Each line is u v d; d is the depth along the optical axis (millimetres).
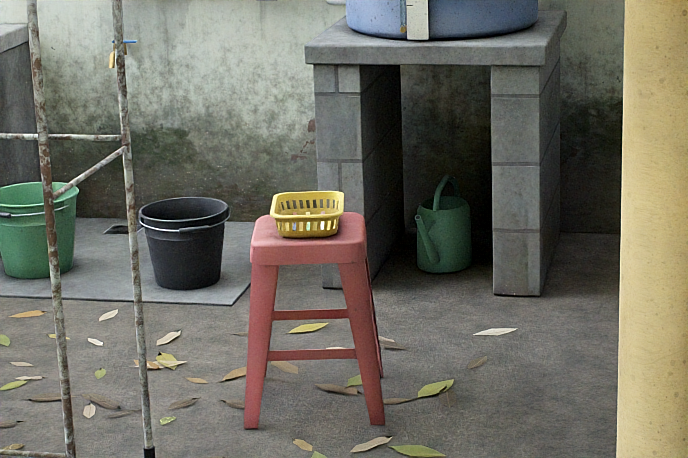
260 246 3826
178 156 5634
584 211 5369
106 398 4127
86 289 4977
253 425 3907
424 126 5411
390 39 4725
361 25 4783
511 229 4734
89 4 5552
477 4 4643
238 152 5582
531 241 4730
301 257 3823
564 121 5302
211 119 5570
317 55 4696
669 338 2101
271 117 5520
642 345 2124
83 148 5705
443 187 5012
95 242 5465
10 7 5618
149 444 3742
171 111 5594
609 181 5325
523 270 4760
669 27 1995
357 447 3779
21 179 5602
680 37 1994
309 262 3825
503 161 4682
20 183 5595
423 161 5445
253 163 5581
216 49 5496
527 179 4682
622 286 2146
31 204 4995
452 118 5382
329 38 4780
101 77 5616
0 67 5412
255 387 3890
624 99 2083
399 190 5349
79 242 5472
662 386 2121
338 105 4745
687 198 2047
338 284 4900
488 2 4654
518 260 4755
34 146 5702
